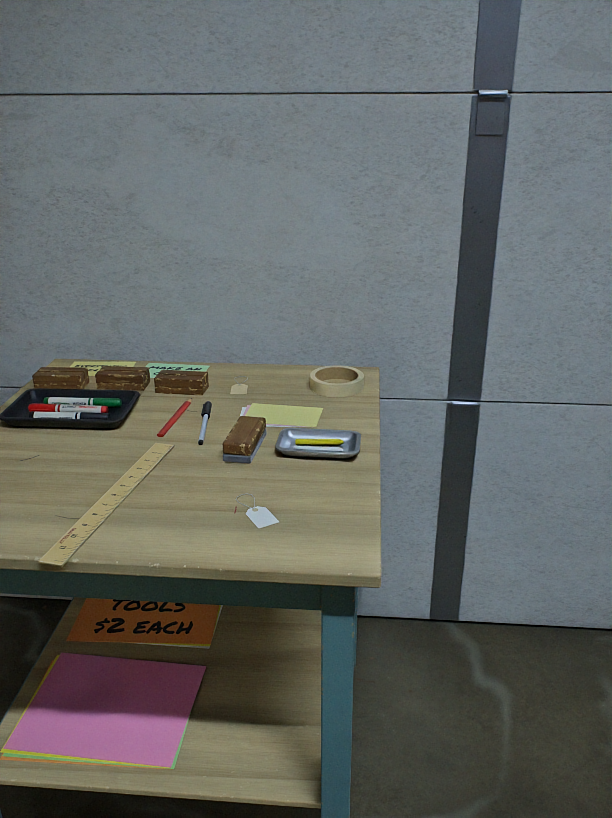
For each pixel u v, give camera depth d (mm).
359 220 1424
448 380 1547
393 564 1753
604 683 1635
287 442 1137
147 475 1058
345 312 1504
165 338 1563
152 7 1301
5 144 1422
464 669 1676
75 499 999
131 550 890
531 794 1383
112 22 1317
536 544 1695
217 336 1551
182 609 1476
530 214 1392
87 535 914
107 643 1392
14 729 1205
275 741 1185
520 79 1297
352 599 897
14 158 1432
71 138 1407
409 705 1580
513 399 1552
